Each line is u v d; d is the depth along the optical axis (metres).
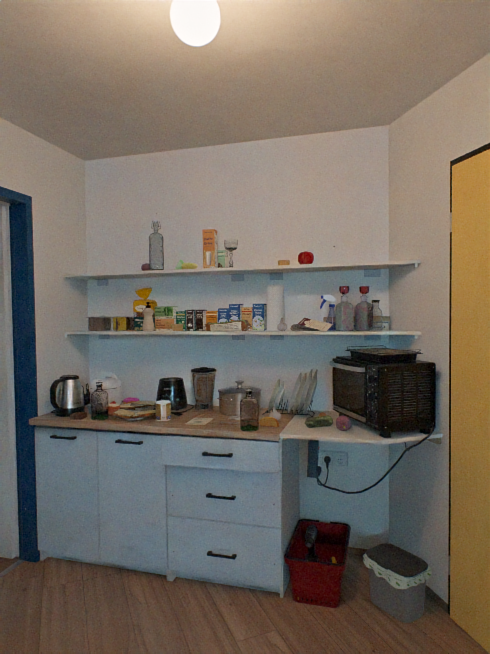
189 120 2.429
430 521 2.240
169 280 2.905
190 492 2.332
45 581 2.412
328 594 2.164
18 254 2.553
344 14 1.582
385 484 2.592
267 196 2.714
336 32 1.683
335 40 1.732
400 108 2.315
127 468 2.426
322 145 2.617
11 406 2.622
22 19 1.589
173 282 2.898
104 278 2.985
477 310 1.882
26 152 2.541
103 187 3.008
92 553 2.504
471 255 1.909
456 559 2.033
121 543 2.452
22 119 2.393
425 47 1.785
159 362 2.945
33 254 2.580
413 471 2.364
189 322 2.744
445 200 2.090
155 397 2.962
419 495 2.320
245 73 1.962
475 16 1.601
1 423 2.612
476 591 1.920
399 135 2.423
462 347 1.970
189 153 2.837
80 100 2.190
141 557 2.423
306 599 2.208
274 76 1.989
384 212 2.540
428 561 2.261
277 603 2.207
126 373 3.012
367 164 2.555
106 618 2.111
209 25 1.282
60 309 2.809
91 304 3.065
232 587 2.340
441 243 2.122
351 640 1.951
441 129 2.107
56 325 2.775
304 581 2.188
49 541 2.578
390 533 2.583
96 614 2.140
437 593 2.200
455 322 2.008
